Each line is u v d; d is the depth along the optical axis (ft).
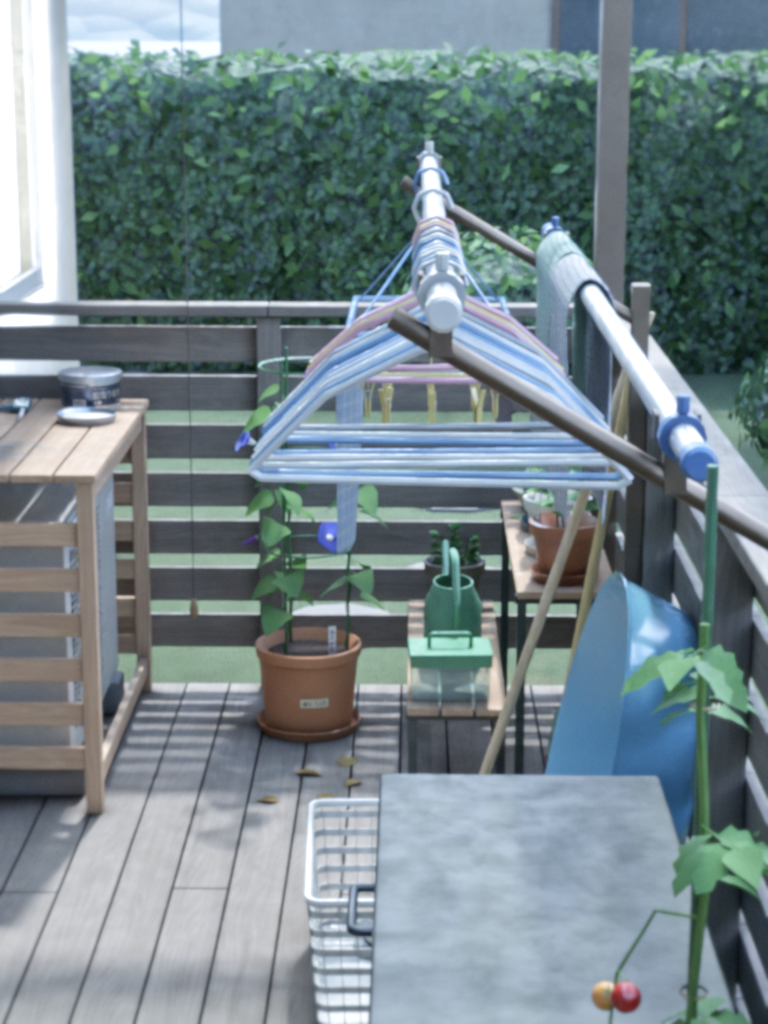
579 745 13.974
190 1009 12.420
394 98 34.104
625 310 13.433
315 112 34.227
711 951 9.122
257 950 13.208
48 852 14.759
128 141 34.043
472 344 7.815
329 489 18.085
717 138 34.101
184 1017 12.320
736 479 10.879
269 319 17.626
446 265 6.906
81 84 34.251
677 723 11.692
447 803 10.834
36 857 14.671
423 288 6.912
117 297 34.976
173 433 17.980
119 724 16.471
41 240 24.424
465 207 34.501
